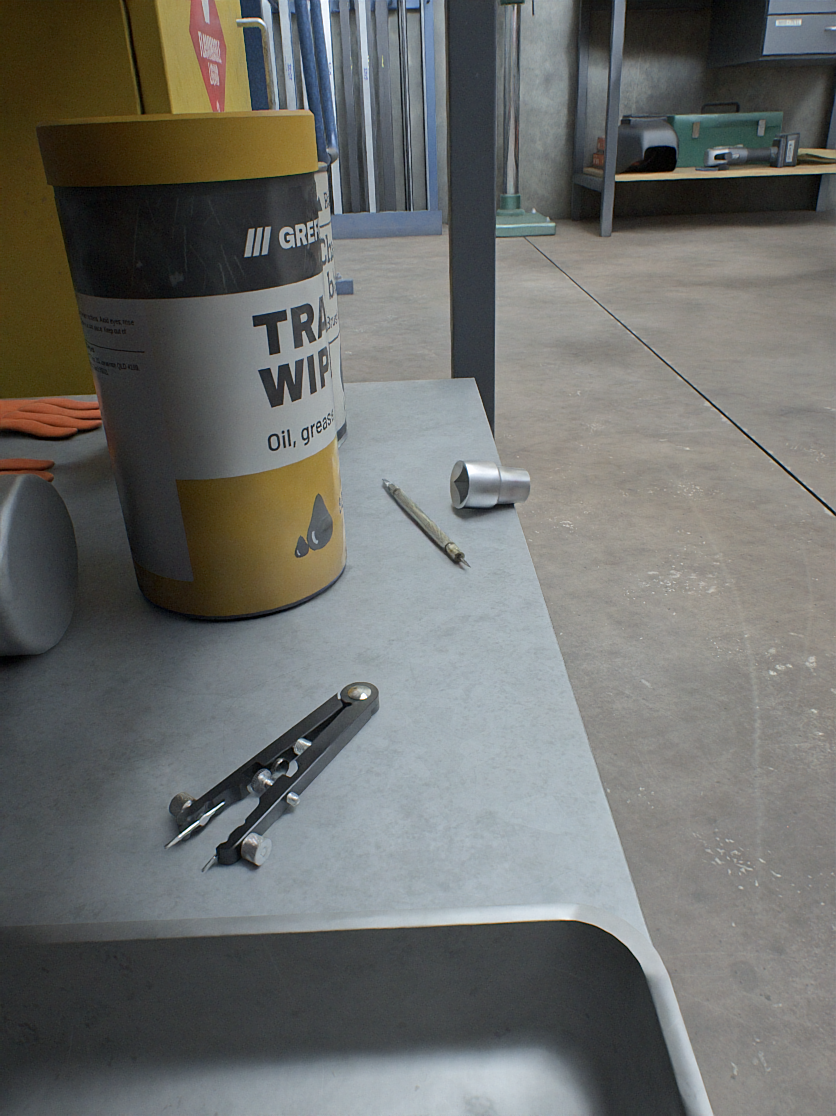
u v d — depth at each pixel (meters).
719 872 0.537
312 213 0.374
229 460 0.380
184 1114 0.208
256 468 0.386
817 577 0.868
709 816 0.580
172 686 0.373
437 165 3.772
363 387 0.782
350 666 0.382
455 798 0.305
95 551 0.497
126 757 0.332
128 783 0.319
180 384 0.362
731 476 1.113
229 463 0.381
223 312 0.352
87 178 0.329
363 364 1.696
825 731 0.654
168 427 0.372
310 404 0.396
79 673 0.385
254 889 0.272
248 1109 0.209
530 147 3.748
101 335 0.366
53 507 0.403
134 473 0.393
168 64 0.768
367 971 0.214
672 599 0.840
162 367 0.359
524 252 3.003
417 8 3.494
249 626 0.416
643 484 1.100
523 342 1.811
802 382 1.478
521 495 0.524
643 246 3.032
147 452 0.382
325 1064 0.217
